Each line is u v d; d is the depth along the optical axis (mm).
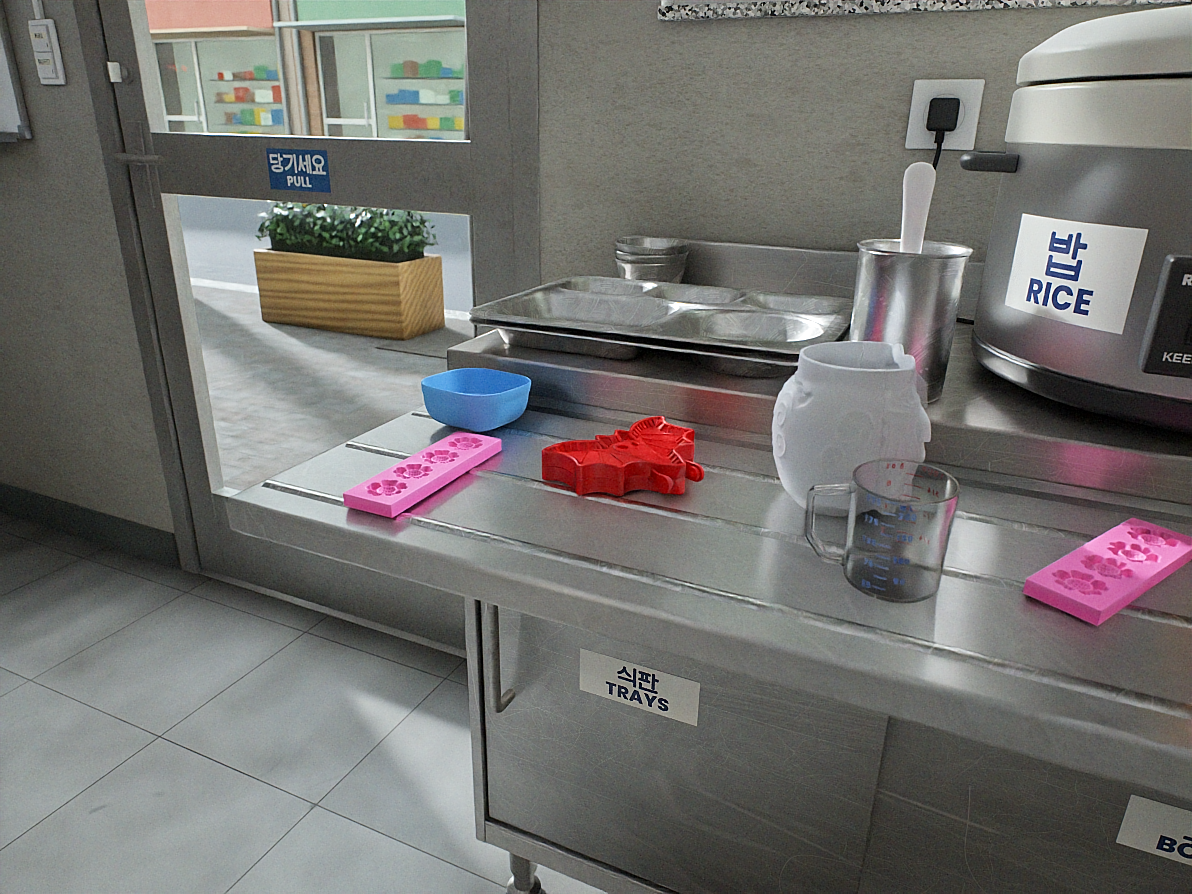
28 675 1796
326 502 685
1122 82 647
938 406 783
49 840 1389
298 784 1515
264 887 1311
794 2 1146
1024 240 758
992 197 1138
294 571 2053
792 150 1228
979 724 469
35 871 1332
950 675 483
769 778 977
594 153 1359
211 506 2107
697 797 1034
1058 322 727
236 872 1337
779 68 1199
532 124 1384
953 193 1157
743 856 1034
